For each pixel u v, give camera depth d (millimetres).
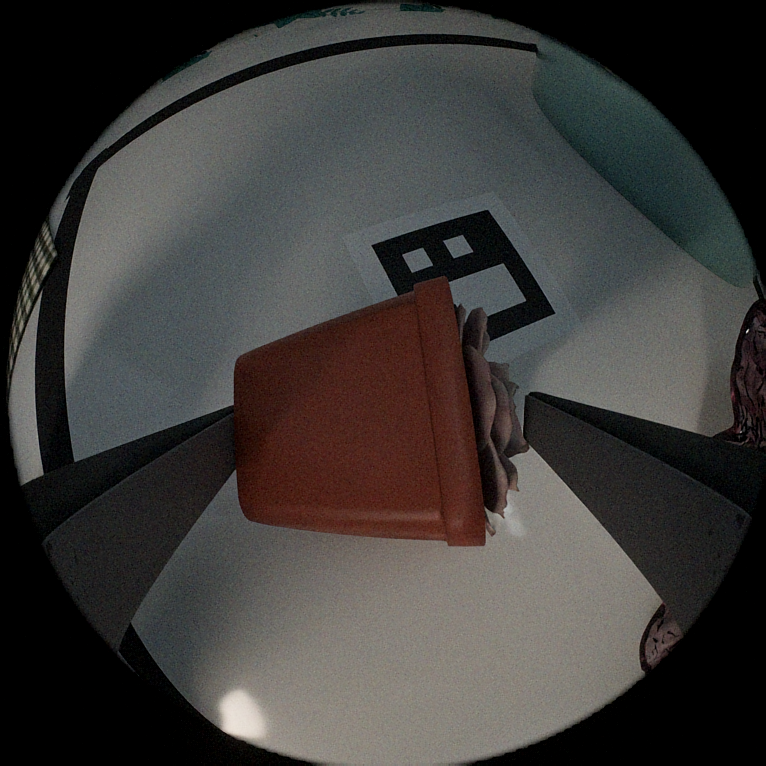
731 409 138
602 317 148
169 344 141
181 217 159
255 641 113
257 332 143
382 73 195
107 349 141
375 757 95
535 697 105
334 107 181
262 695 105
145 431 132
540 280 151
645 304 151
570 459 73
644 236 162
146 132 187
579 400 138
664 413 137
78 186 178
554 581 120
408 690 109
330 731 101
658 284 154
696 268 160
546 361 142
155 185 167
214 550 122
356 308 146
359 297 147
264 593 118
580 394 139
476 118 180
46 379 136
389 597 119
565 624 115
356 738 100
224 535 123
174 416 134
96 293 148
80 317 145
